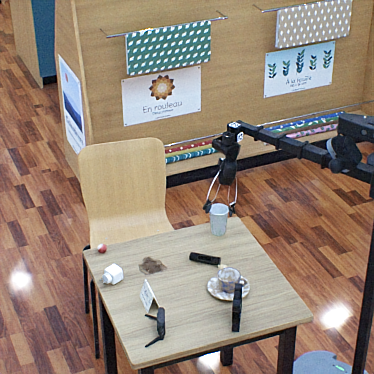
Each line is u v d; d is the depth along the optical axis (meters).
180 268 2.913
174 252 2.996
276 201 4.643
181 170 4.723
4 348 3.616
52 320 3.775
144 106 4.671
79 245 4.285
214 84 4.799
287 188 4.764
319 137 5.054
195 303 2.746
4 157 5.098
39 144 5.242
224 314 2.697
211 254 2.984
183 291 2.802
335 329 3.712
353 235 4.350
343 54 5.092
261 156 4.951
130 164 3.590
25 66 6.333
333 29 4.789
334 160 2.512
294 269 4.098
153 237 3.079
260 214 4.529
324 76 5.114
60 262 4.158
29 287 3.985
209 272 2.892
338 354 3.572
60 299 3.905
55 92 5.920
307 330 3.707
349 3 4.743
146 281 2.850
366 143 5.231
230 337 2.601
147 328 2.640
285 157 5.037
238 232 3.105
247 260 2.952
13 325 3.747
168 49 4.393
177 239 3.067
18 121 5.524
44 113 5.626
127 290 2.808
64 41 4.387
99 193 3.597
